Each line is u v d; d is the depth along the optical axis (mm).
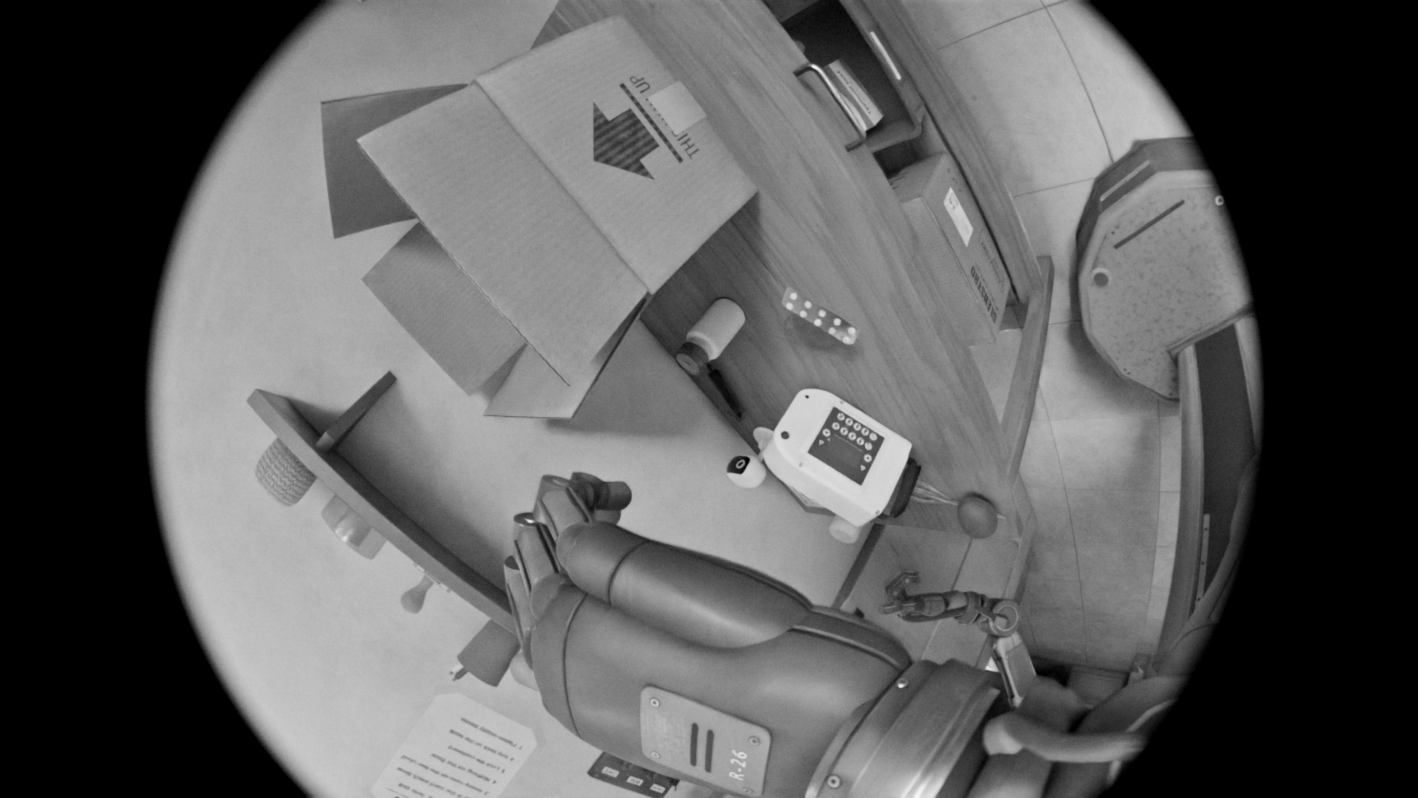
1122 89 611
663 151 427
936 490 733
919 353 551
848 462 654
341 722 516
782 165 462
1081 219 839
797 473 665
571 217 369
